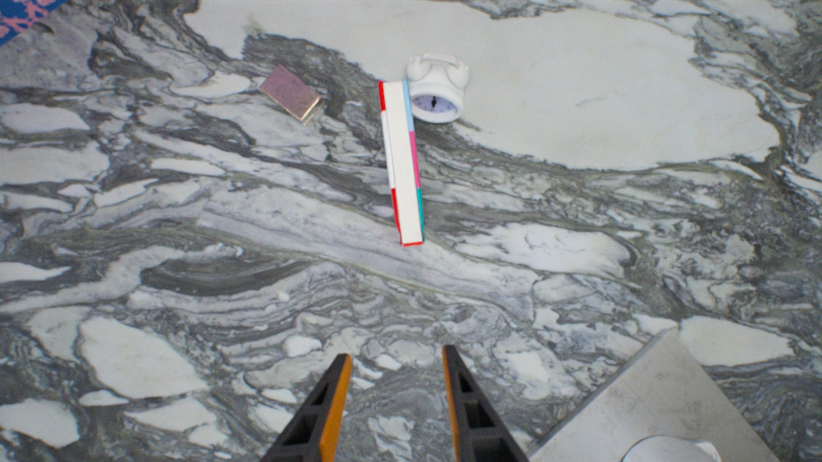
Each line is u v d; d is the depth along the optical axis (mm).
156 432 491
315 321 510
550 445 502
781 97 567
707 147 556
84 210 503
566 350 526
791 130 564
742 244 550
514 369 521
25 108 507
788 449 535
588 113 549
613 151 548
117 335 496
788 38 573
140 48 520
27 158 503
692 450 486
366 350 512
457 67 440
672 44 562
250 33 529
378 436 506
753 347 541
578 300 532
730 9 571
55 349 491
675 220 546
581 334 529
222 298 506
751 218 553
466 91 541
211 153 516
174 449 491
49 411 486
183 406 495
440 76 454
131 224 505
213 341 502
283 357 505
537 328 526
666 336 519
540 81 548
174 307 502
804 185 560
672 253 543
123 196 507
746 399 536
